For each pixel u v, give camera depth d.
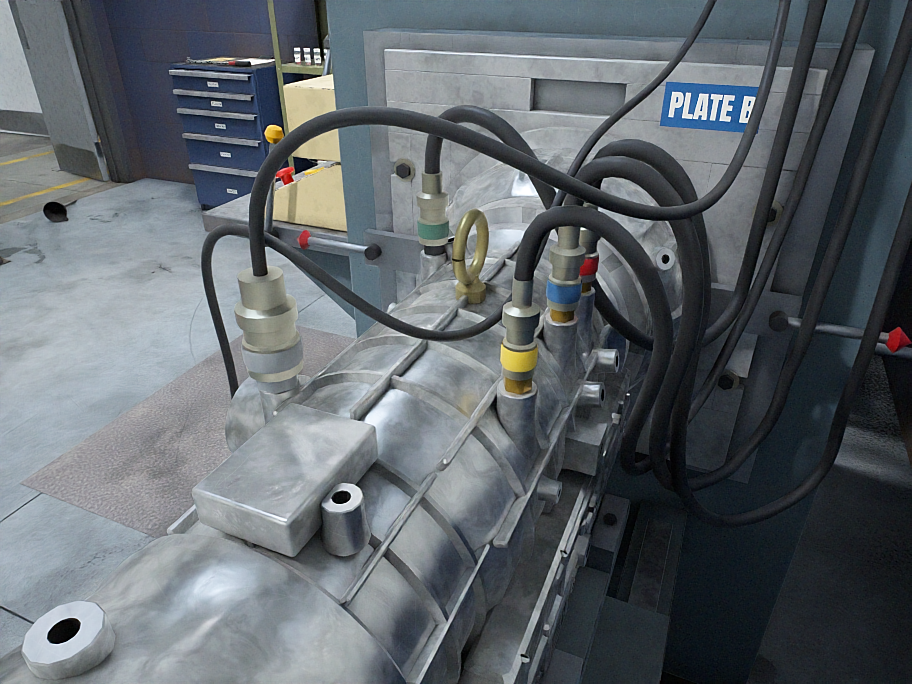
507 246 0.695
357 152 1.065
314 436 0.381
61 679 0.264
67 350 2.699
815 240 0.782
